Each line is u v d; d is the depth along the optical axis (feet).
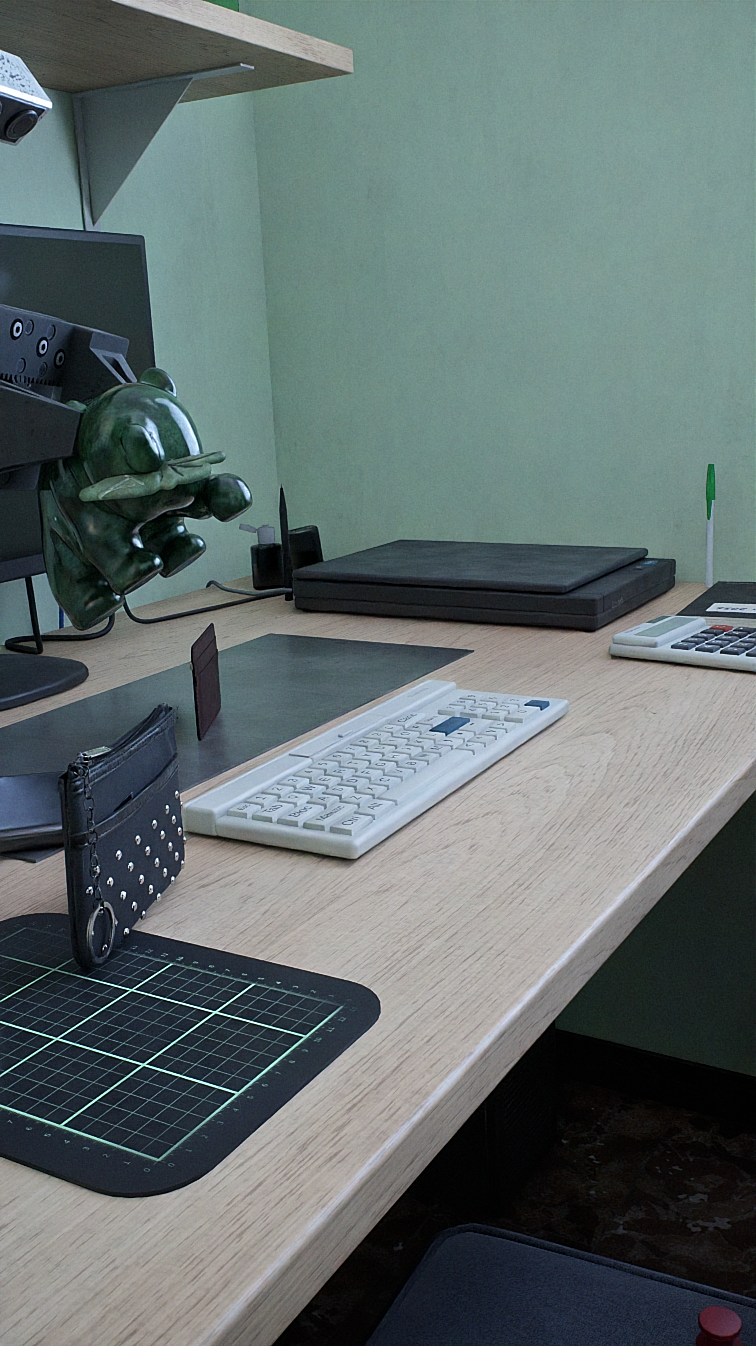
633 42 5.004
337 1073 1.792
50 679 3.952
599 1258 2.752
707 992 5.761
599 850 2.535
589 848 2.547
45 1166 1.605
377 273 5.773
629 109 5.067
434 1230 5.179
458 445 5.764
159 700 3.790
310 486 6.209
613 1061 6.042
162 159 5.406
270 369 6.172
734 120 4.884
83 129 4.986
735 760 3.037
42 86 4.787
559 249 5.332
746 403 5.094
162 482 1.514
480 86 5.345
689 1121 5.820
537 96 5.236
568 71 5.152
